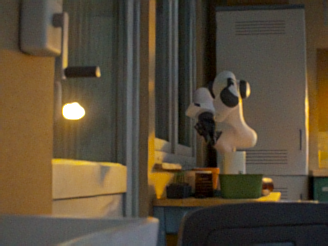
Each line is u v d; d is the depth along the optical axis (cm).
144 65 247.3
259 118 390.6
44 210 139.7
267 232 157.2
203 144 399.6
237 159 293.4
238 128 339.1
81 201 185.8
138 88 244.8
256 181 248.0
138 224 74.8
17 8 126.2
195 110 277.7
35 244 87.1
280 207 157.0
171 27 325.2
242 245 156.0
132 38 243.6
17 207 125.5
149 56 248.2
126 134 233.9
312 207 160.9
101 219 86.0
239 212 154.6
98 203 202.4
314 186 373.8
